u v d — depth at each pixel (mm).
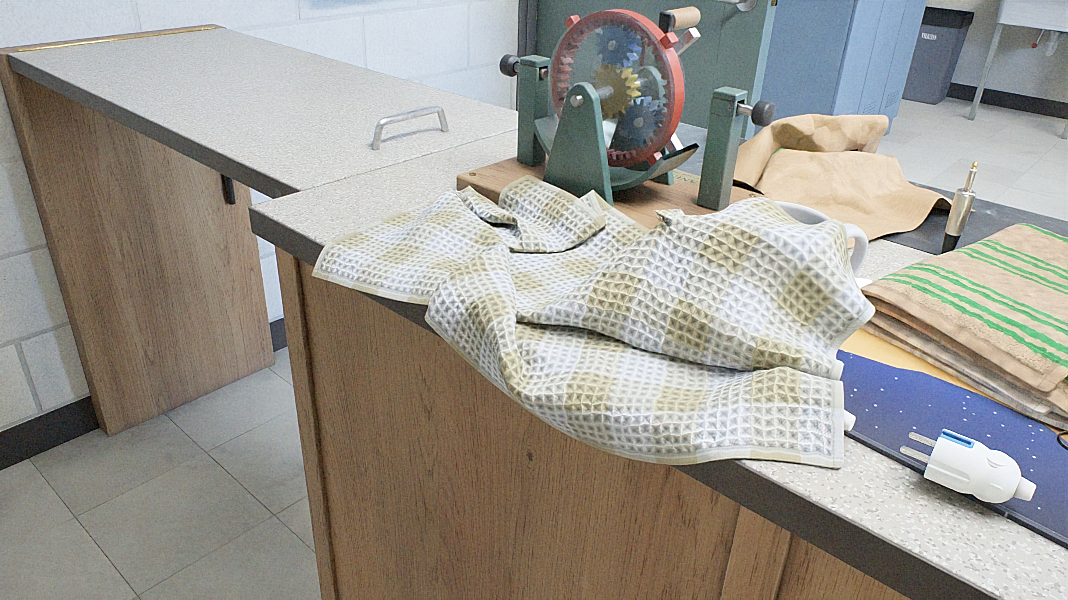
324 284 898
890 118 4411
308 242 826
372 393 907
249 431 2001
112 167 1739
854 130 1000
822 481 515
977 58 5175
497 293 670
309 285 923
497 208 863
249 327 2158
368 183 966
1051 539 475
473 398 772
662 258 635
